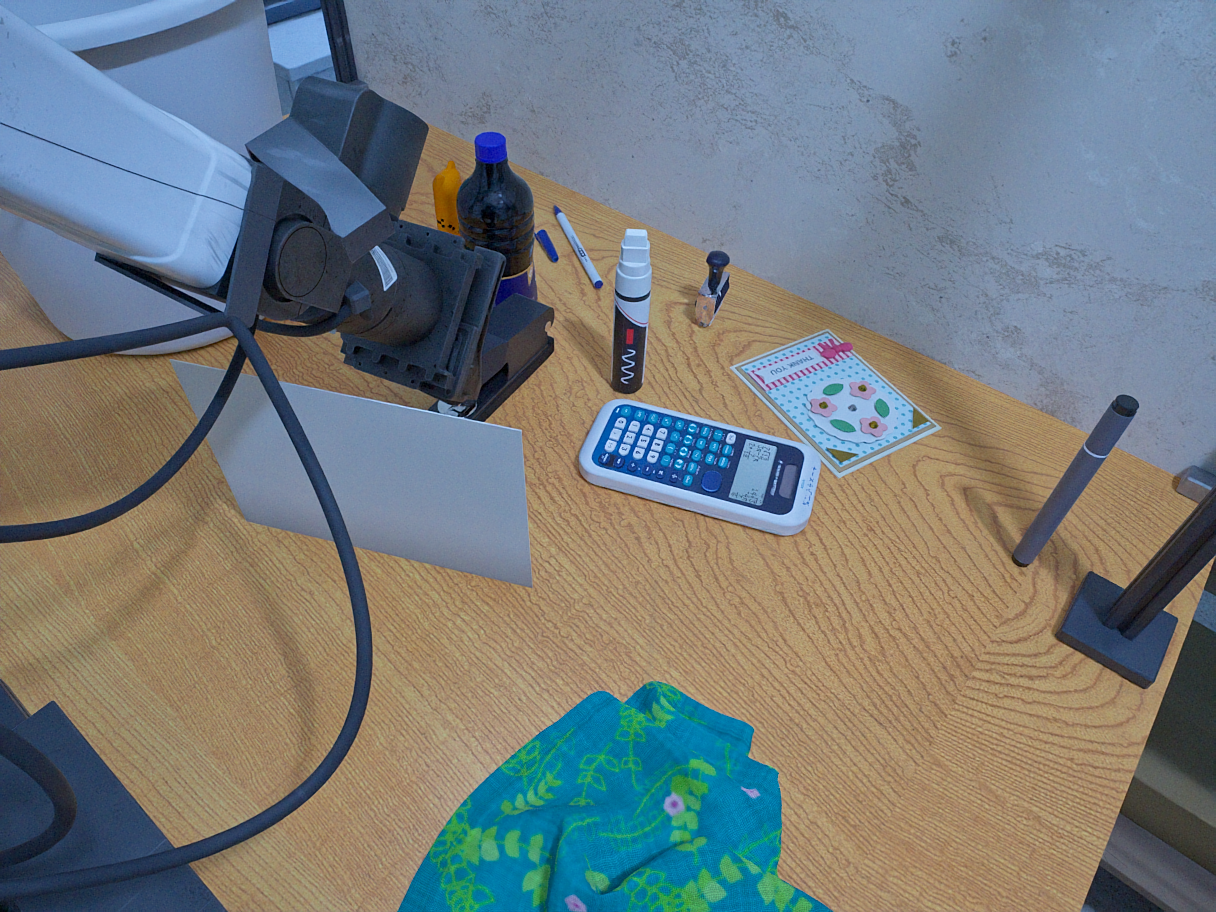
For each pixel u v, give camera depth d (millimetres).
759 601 550
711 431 631
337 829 445
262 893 423
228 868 430
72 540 566
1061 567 576
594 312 749
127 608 532
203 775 462
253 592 543
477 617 536
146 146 292
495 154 619
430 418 451
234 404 485
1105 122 531
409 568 559
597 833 435
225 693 495
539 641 526
